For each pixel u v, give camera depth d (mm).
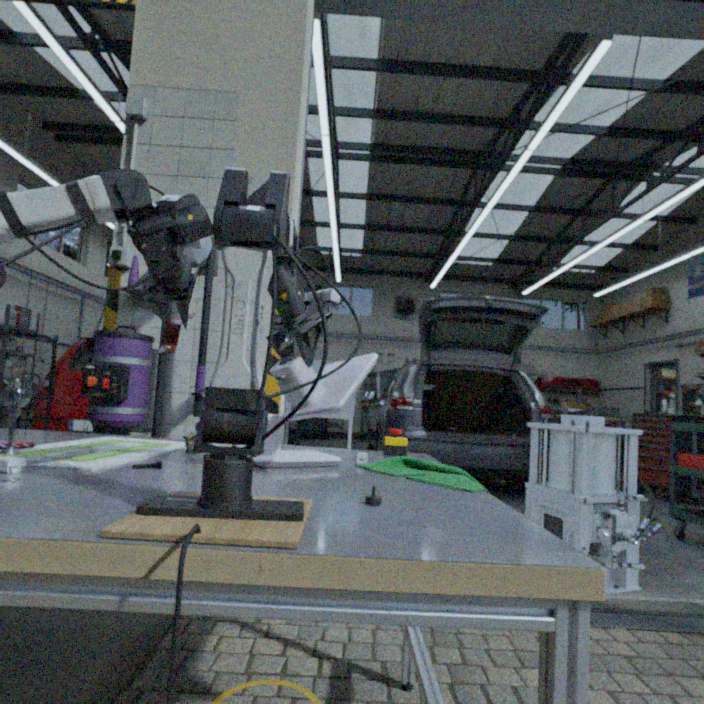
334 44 4597
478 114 5832
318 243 10331
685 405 8311
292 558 462
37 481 720
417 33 4348
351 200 8589
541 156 6953
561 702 469
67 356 4853
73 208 679
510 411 4998
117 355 1875
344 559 463
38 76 5581
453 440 4348
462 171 7528
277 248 615
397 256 10400
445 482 939
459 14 2877
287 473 955
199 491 725
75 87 5784
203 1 2254
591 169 7273
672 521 4059
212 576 458
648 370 9582
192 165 2197
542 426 2582
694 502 5085
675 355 8728
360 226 9308
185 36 2240
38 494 637
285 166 2205
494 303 4360
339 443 9804
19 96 6126
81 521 523
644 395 9578
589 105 5436
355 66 4763
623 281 9357
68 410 4607
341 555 466
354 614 469
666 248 9165
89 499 627
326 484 858
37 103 6291
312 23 2468
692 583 2532
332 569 462
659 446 5045
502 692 1452
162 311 833
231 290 592
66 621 1725
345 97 5627
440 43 4474
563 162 6954
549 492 2490
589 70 3638
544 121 4386
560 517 2415
